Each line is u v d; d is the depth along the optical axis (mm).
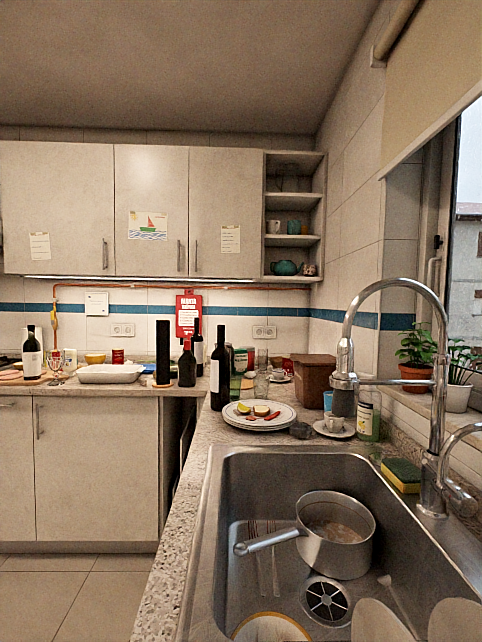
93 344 2012
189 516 585
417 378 899
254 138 1946
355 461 834
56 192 1626
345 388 562
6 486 1473
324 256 1700
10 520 1485
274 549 732
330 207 1605
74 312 1996
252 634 516
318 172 1784
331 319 1556
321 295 1746
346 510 815
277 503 841
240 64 1383
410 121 838
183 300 1957
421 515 597
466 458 641
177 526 559
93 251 1651
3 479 1470
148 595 427
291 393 1399
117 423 1464
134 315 2006
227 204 1650
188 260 1681
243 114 1749
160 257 1661
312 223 1905
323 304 1703
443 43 708
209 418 1080
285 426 969
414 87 822
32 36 1255
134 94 1597
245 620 518
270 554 730
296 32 1214
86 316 2000
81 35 1246
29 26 1210
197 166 1633
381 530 706
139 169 1627
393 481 697
